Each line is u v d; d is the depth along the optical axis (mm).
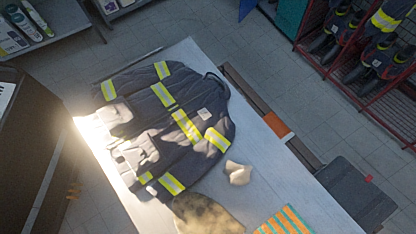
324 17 2283
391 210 1062
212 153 950
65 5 2216
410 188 1814
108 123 968
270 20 2425
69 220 1780
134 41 2381
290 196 917
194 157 946
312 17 2141
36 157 1732
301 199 912
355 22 1832
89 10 2491
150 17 2483
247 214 897
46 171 1822
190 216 891
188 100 1040
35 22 2148
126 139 978
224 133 985
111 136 986
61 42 2372
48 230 1655
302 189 926
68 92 2180
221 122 998
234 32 2402
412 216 1743
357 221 1041
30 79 1334
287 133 1484
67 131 2044
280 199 914
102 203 1820
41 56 2314
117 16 2365
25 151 1649
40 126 1752
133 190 923
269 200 914
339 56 1901
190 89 1070
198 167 929
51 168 1928
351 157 1911
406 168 1869
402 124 2000
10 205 1575
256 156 979
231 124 992
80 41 2379
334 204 903
